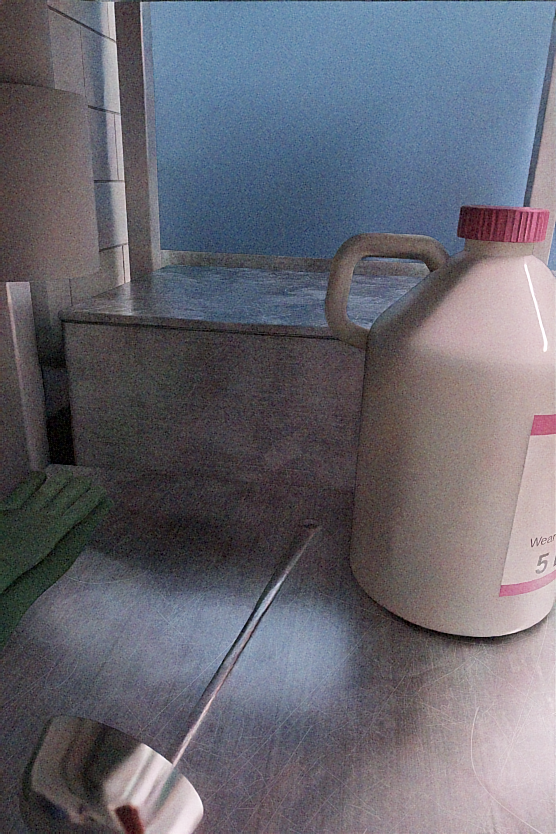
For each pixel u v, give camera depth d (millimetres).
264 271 917
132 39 849
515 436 378
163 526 568
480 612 428
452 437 388
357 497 478
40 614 451
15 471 648
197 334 612
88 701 378
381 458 431
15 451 639
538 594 435
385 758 347
